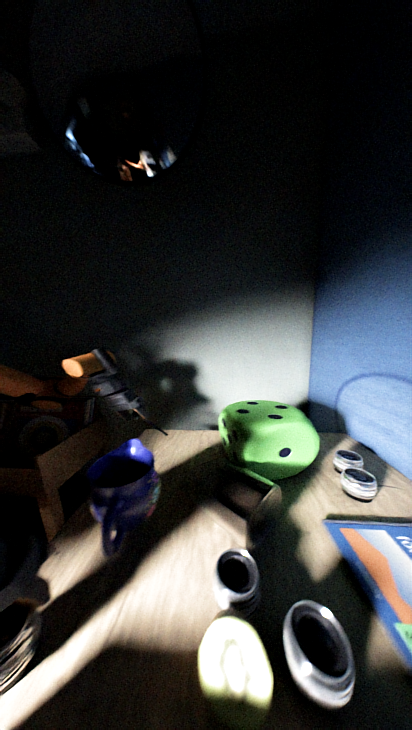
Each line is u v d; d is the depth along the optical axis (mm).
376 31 412
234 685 141
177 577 225
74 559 247
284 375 788
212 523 291
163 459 456
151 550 255
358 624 183
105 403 902
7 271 817
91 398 863
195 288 753
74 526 293
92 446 816
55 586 220
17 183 740
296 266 700
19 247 790
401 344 378
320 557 241
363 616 188
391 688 149
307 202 656
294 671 148
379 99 410
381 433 433
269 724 137
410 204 352
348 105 504
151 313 791
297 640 152
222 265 725
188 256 731
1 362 914
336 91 551
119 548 259
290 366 778
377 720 137
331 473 391
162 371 839
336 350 590
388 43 385
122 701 147
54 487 627
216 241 710
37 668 164
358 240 484
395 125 376
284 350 767
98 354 493
